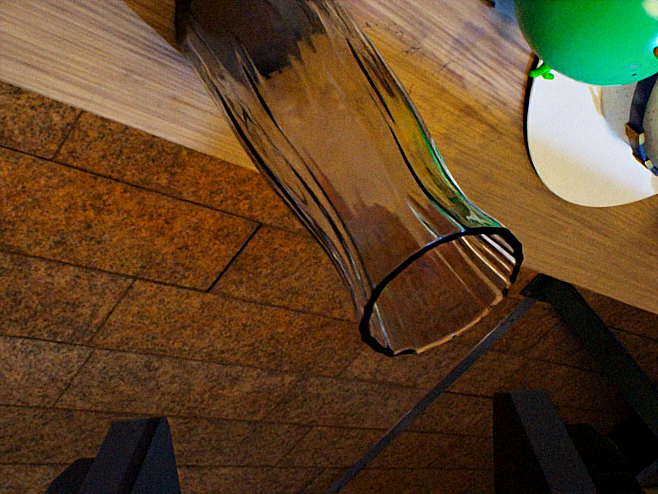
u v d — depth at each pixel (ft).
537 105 1.822
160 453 0.358
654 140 1.820
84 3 1.217
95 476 0.322
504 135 1.880
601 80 1.410
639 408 6.943
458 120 1.773
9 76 1.250
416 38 1.550
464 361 8.398
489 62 1.683
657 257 2.699
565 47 1.367
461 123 1.784
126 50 1.304
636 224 2.469
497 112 1.810
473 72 1.684
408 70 1.601
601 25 1.309
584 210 2.278
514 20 1.627
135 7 1.257
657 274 2.796
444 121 1.755
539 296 8.022
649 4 1.275
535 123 1.865
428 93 1.672
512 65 1.720
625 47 1.326
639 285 2.798
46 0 1.189
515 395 0.355
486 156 1.908
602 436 0.342
